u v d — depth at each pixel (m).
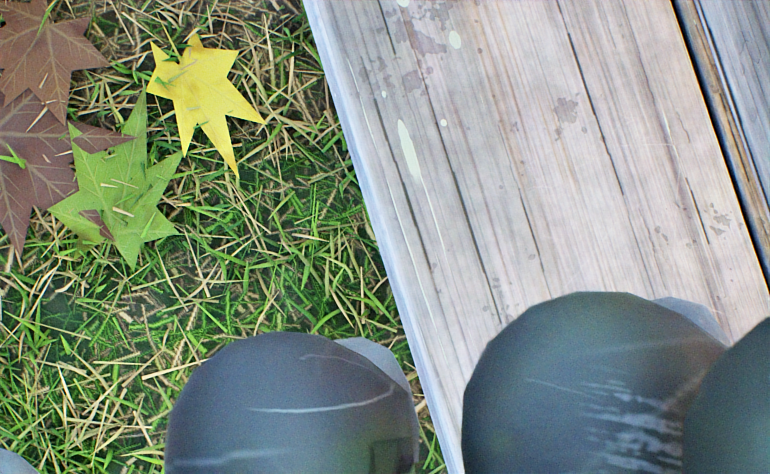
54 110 0.962
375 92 0.765
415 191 0.760
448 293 0.754
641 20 0.790
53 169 0.957
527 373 0.083
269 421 0.090
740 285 0.774
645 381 0.082
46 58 0.967
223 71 0.981
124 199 0.958
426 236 0.757
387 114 0.764
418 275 0.753
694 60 0.793
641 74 0.785
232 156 0.970
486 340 0.752
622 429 0.081
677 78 0.787
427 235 0.757
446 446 0.747
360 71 0.765
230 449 0.091
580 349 0.082
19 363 0.938
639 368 0.082
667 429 0.081
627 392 0.081
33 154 0.956
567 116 0.776
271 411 0.090
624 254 0.769
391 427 0.094
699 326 0.088
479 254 0.759
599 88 0.781
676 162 0.780
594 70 0.782
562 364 0.082
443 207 0.760
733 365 0.069
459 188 0.763
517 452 0.083
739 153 0.785
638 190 0.775
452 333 0.751
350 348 0.098
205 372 0.094
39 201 0.953
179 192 0.965
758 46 0.231
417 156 0.763
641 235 0.772
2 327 0.939
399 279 0.753
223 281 0.959
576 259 0.765
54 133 0.959
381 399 0.093
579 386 0.082
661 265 0.770
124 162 0.963
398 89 0.767
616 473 0.081
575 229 0.767
